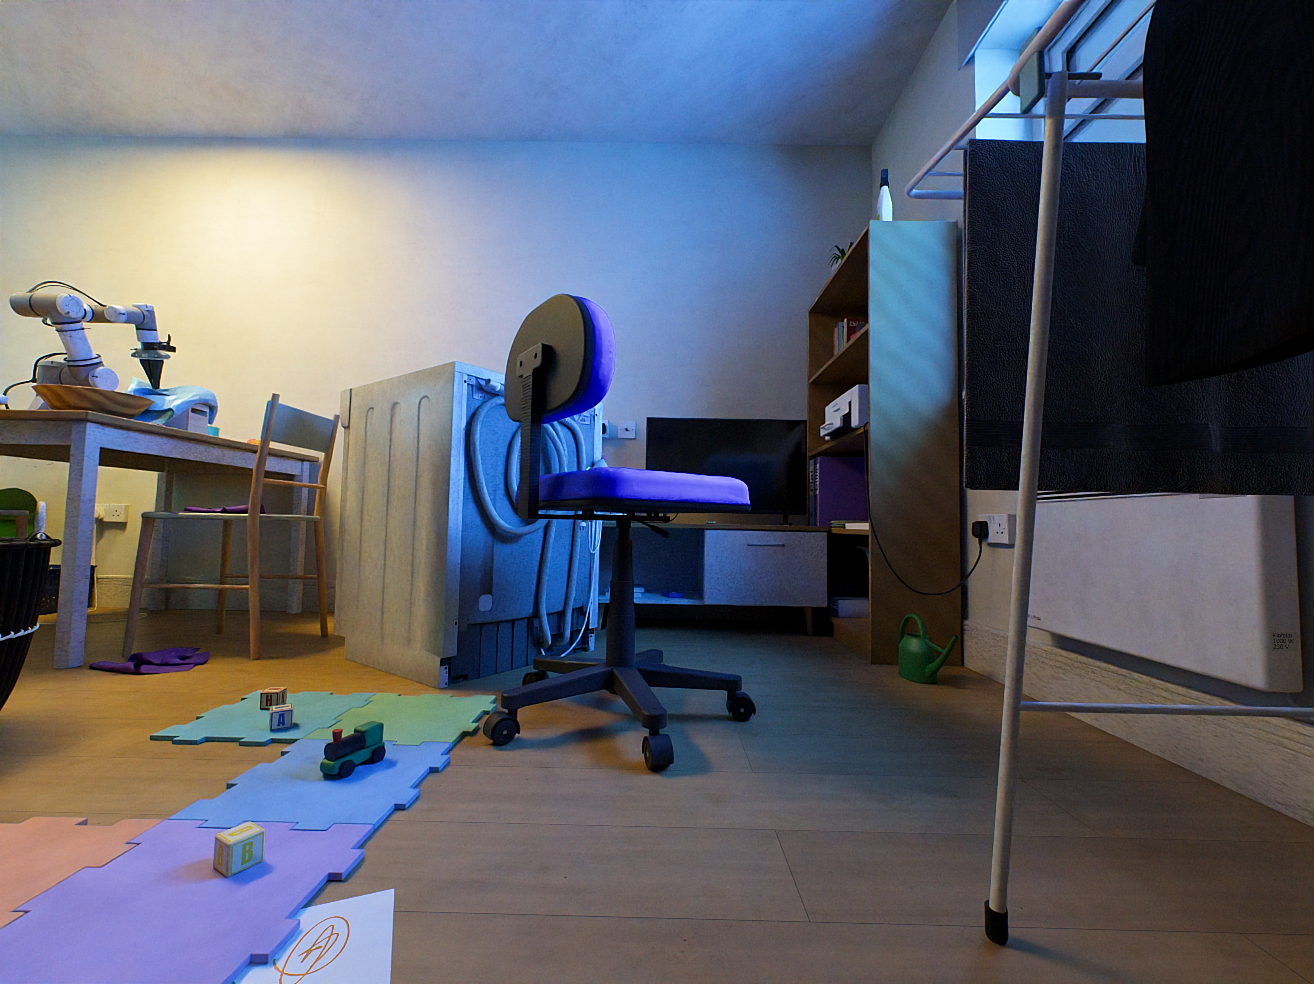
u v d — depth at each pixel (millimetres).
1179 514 1009
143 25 2179
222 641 1980
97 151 2814
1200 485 673
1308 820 858
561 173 2786
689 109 2564
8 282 2779
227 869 668
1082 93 573
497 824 816
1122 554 1131
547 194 2780
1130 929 624
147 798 872
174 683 1473
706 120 2632
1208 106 398
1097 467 680
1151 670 1156
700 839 787
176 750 1053
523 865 720
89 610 2566
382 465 1699
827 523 2455
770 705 1385
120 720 1201
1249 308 364
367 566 1722
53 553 2698
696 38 2190
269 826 782
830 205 2764
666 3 2045
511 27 2157
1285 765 891
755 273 2748
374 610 1677
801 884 692
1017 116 650
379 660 1644
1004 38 1824
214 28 2186
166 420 2080
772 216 2764
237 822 791
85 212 2796
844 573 2622
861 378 2566
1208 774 1015
